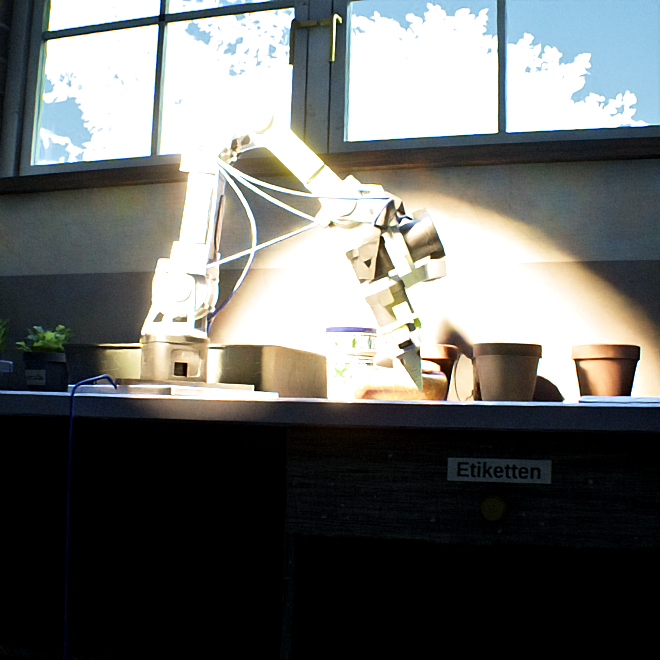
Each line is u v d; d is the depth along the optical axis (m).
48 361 2.145
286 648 1.490
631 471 1.333
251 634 1.879
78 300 2.342
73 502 2.011
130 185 2.324
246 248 2.216
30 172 2.630
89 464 2.063
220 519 2.167
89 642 1.734
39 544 1.910
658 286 1.925
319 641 1.578
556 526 1.359
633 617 1.874
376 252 1.625
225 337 2.212
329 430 1.477
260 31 23.195
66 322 2.348
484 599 1.970
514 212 2.032
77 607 1.829
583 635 1.901
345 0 2.381
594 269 1.968
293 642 1.491
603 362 1.734
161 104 2.534
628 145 1.934
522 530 1.374
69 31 2.640
